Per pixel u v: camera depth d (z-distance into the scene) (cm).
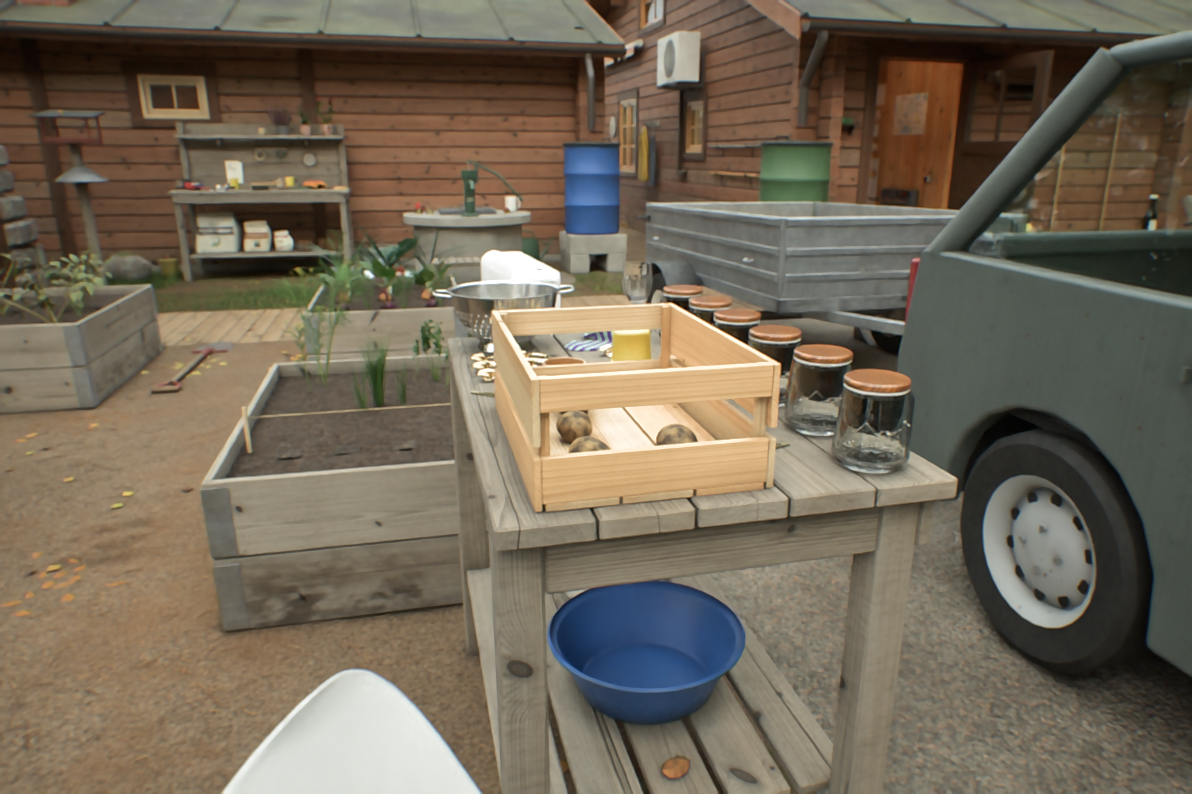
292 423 252.8
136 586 226.9
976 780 157.5
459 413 178.7
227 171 792.2
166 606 217.0
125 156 783.3
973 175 726.2
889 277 360.3
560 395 90.4
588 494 94.7
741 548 102.1
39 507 277.1
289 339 529.9
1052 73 748.6
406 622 210.8
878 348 513.0
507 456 111.5
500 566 94.4
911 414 230.9
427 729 61.3
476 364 153.7
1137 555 163.7
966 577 234.2
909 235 358.4
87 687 183.8
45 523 265.1
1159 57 167.0
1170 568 152.7
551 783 124.9
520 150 874.7
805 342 528.3
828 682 187.3
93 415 374.6
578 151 799.3
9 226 652.6
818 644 202.0
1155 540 155.4
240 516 197.9
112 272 755.1
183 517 270.4
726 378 95.0
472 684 186.2
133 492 288.4
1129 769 160.4
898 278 362.5
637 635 161.0
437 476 207.7
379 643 201.6
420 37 775.2
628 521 93.5
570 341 179.1
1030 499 195.5
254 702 179.2
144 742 166.7
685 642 158.1
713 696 145.5
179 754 163.4
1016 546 199.5
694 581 185.0
